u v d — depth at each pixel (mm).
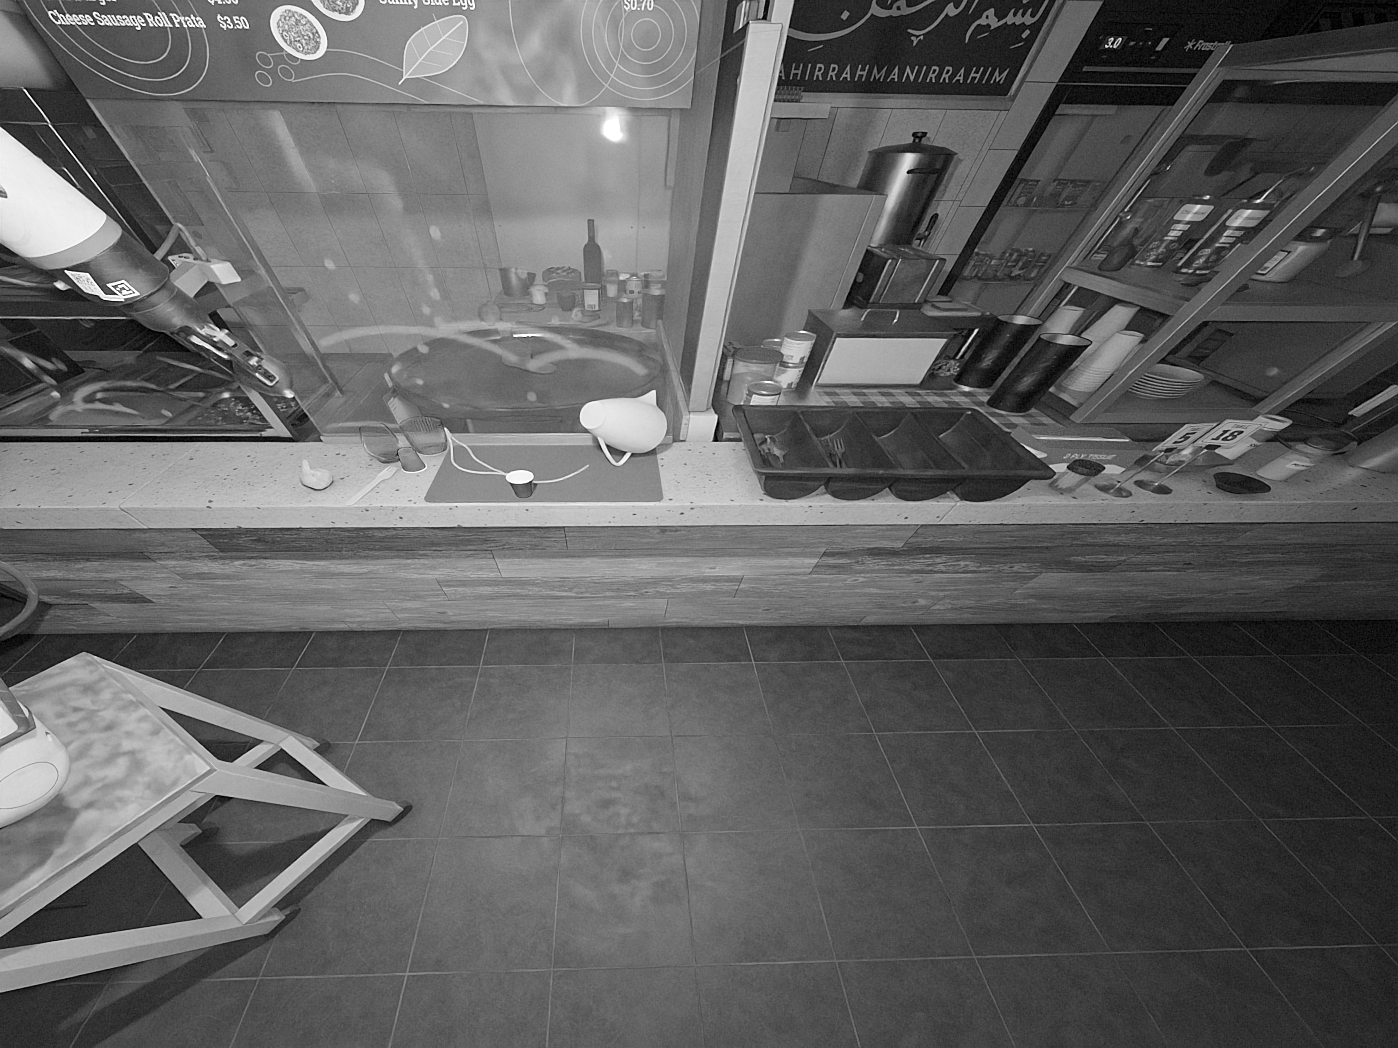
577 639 1594
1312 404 1216
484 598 1428
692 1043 887
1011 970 971
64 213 457
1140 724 1385
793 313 1565
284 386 717
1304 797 1236
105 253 492
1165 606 1573
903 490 867
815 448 900
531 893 1059
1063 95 1685
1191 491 937
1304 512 945
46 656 1517
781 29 563
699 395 1009
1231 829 1176
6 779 401
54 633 1580
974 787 1244
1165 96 1693
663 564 1281
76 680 684
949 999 937
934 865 1110
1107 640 1618
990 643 1602
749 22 567
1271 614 1646
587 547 1204
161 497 879
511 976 954
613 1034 895
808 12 1494
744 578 1356
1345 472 998
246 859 1102
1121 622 1679
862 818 1184
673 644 1583
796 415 1005
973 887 1078
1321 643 1619
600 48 537
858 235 1372
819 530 1160
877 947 996
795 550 1235
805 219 1333
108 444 1024
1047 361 1030
